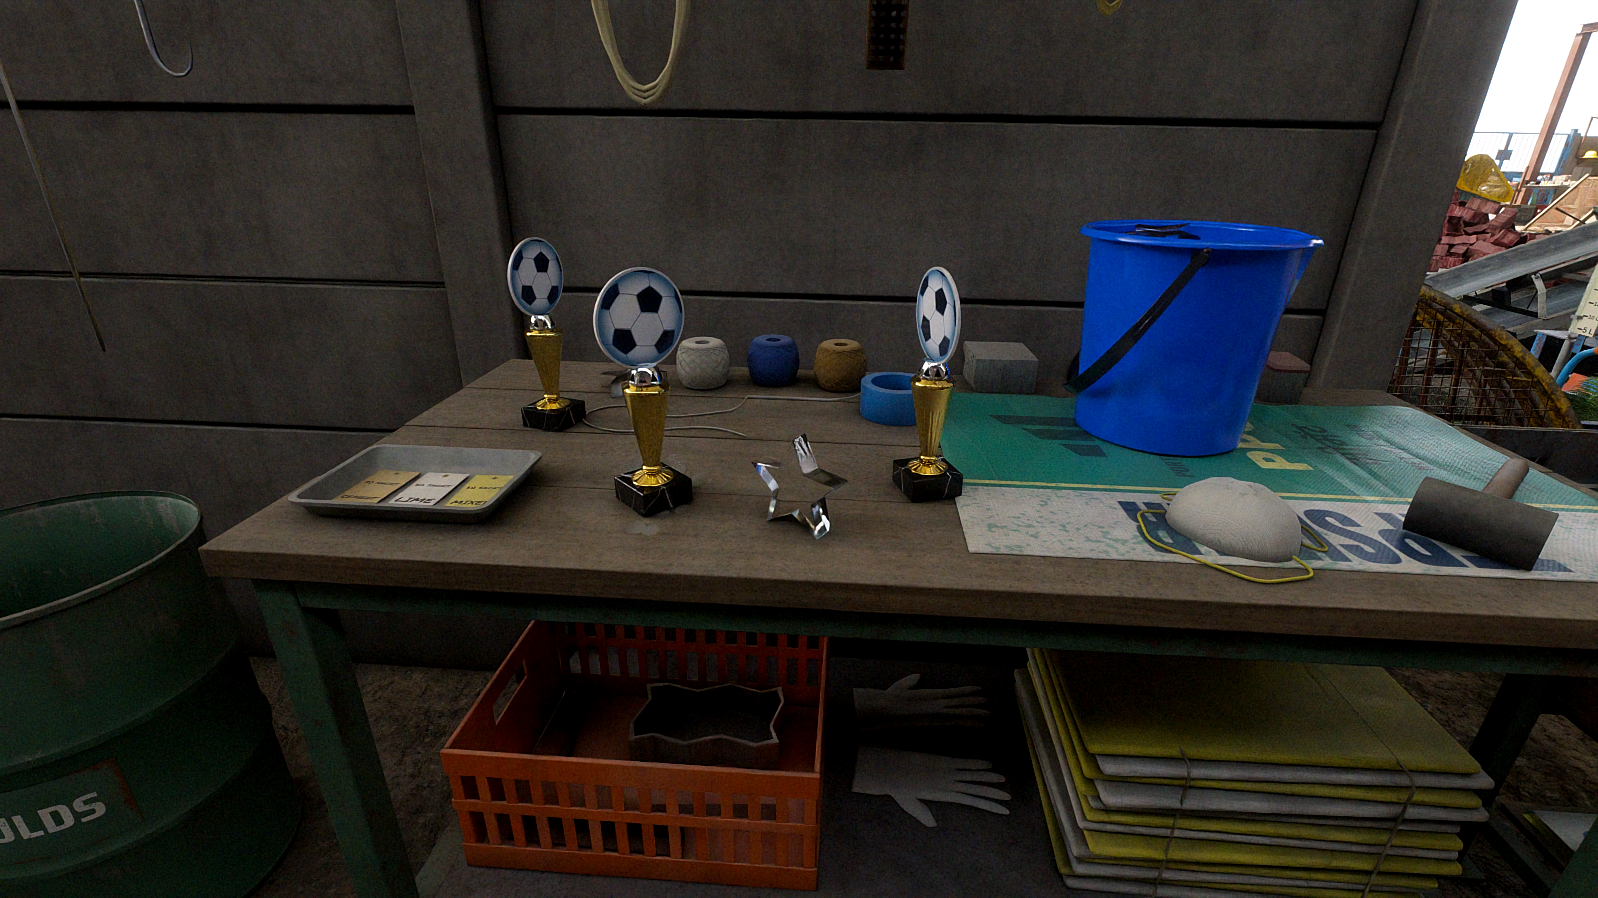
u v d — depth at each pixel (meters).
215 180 1.294
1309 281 1.234
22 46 1.215
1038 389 1.168
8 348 1.445
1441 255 7.606
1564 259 4.542
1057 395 1.141
